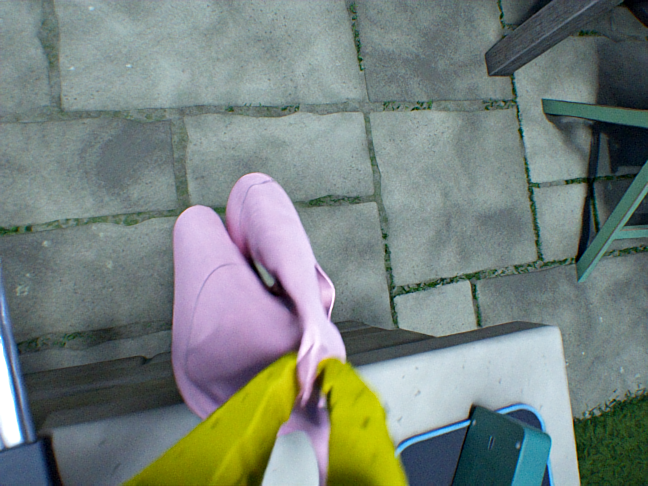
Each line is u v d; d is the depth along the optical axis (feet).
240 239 0.896
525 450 0.953
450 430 1.125
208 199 2.674
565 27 2.677
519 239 3.326
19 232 2.375
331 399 0.321
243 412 0.315
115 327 2.481
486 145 3.305
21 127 2.407
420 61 3.191
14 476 0.780
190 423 0.959
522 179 3.382
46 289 2.381
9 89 2.401
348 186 2.949
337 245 2.898
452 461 1.120
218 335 0.578
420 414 1.120
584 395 3.400
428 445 1.104
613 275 3.582
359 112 3.024
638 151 3.785
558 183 3.499
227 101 2.756
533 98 3.474
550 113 3.414
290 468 1.014
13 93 2.406
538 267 3.375
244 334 0.504
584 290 3.477
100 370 2.121
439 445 1.113
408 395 1.115
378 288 2.959
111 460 0.907
